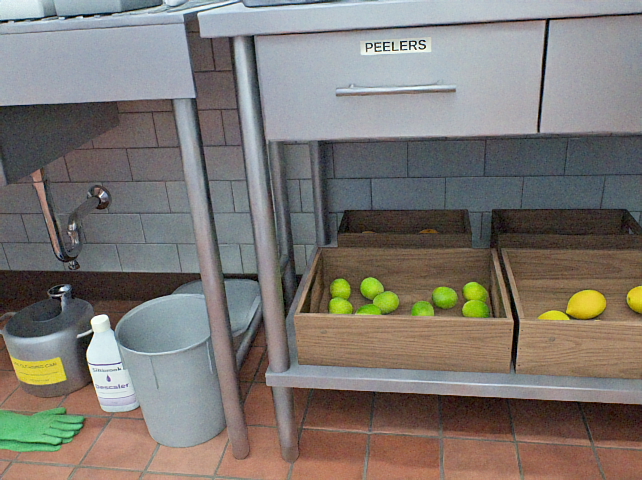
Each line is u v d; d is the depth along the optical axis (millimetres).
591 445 1249
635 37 795
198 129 981
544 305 1286
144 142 1705
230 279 1755
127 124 1690
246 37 894
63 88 929
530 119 862
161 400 1256
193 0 1217
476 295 1282
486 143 1551
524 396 1078
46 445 1350
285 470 1243
